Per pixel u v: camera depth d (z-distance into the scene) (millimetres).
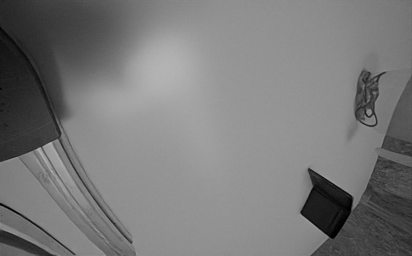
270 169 241
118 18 118
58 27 100
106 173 153
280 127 224
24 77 76
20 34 93
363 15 246
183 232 215
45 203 132
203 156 190
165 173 178
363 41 273
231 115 188
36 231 131
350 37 248
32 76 78
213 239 244
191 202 203
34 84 79
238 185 225
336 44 233
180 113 165
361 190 662
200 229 225
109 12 113
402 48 362
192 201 203
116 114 143
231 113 187
